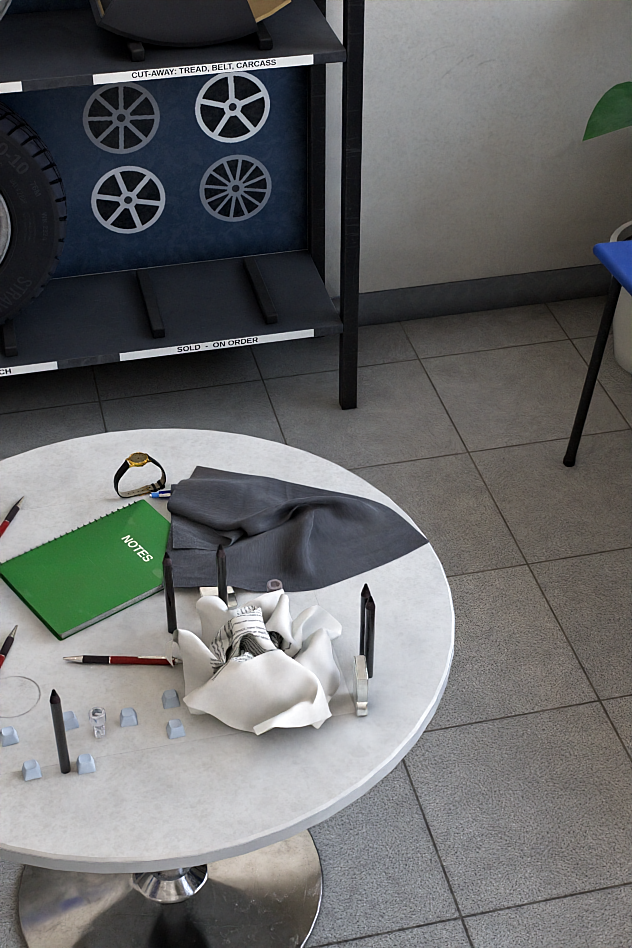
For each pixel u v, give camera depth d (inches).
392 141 116.48
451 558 102.15
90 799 59.34
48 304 113.68
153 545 71.01
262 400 117.23
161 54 97.88
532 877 81.11
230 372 120.38
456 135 117.47
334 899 79.99
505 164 120.06
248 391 118.23
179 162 113.35
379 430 114.02
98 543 71.13
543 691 92.17
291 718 60.51
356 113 101.25
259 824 58.34
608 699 91.63
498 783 86.35
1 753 61.27
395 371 120.47
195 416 115.52
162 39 97.17
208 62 96.80
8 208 103.64
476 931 78.38
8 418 115.34
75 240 115.26
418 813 84.61
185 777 60.24
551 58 115.36
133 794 59.54
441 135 117.16
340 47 98.79
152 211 115.29
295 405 116.68
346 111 101.01
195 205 115.84
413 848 82.66
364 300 124.34
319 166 114.91
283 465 76.76
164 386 118.80
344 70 99.76
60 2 104.02
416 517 105.67
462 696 91.84
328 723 62.56
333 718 62.79
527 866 81.69
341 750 61.37
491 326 125.88
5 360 107.51
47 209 104.01
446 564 101.65
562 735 89.29
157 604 68.41
